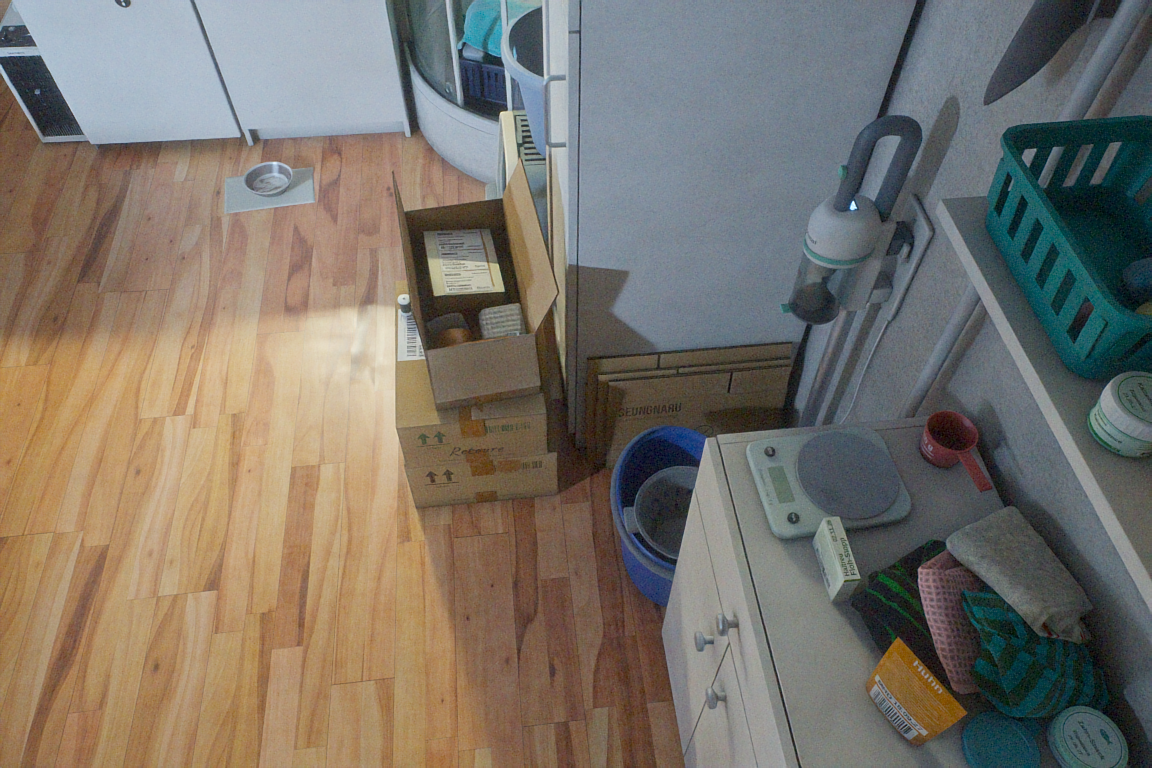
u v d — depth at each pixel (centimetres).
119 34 251.3
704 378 193.9
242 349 235.2
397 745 174.5
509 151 223.0
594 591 194.4
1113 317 70.4
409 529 203.2
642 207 156.2
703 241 164.8
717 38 131.2
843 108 144.1
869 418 164.4
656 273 170.3
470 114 260.1
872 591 105.5
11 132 288.7
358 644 186.7
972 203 91.6
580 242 161.4
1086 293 73.1
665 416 202.0
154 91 266.3
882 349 156.2
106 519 204.1
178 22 250.3
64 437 217.6
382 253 257.8
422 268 201.7
